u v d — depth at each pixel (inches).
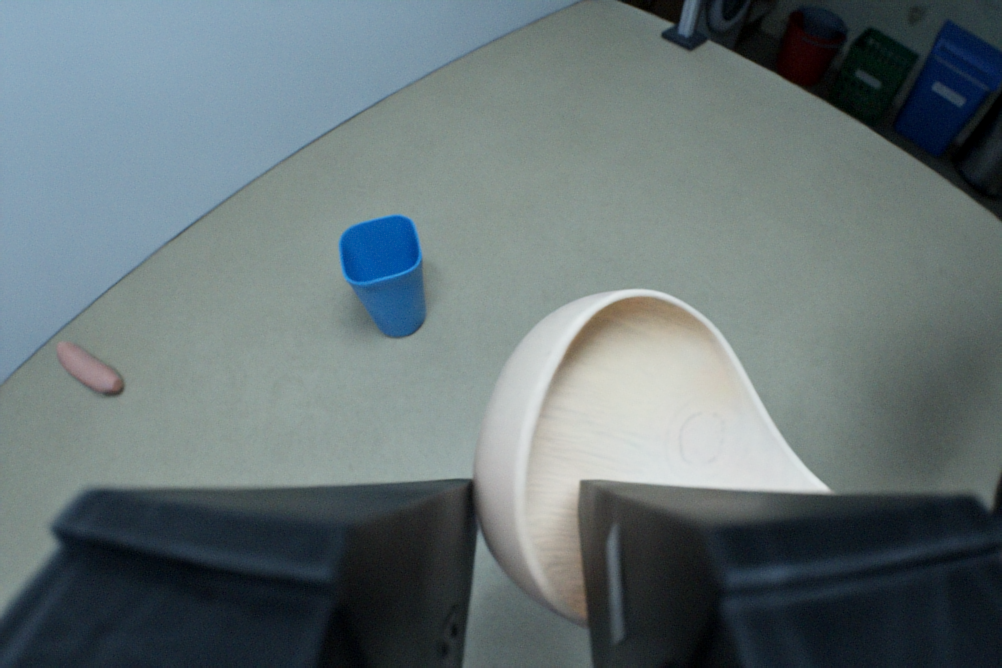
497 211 21.50
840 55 84.46
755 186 22.81
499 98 25.83
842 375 17.66
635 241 20.77
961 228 22.21
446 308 18.97
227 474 15.48
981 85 60.25
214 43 16.95
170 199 19.62
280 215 21.44
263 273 19.77
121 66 14.58
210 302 19.02
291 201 21.88
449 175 22.65
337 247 20.46
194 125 18.50
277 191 22.24
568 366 5.08
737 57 29.32
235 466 15.64
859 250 20.98
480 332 18.46
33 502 14.31
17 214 14.24
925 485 15.30
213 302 19.02
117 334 18.17
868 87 72.77
